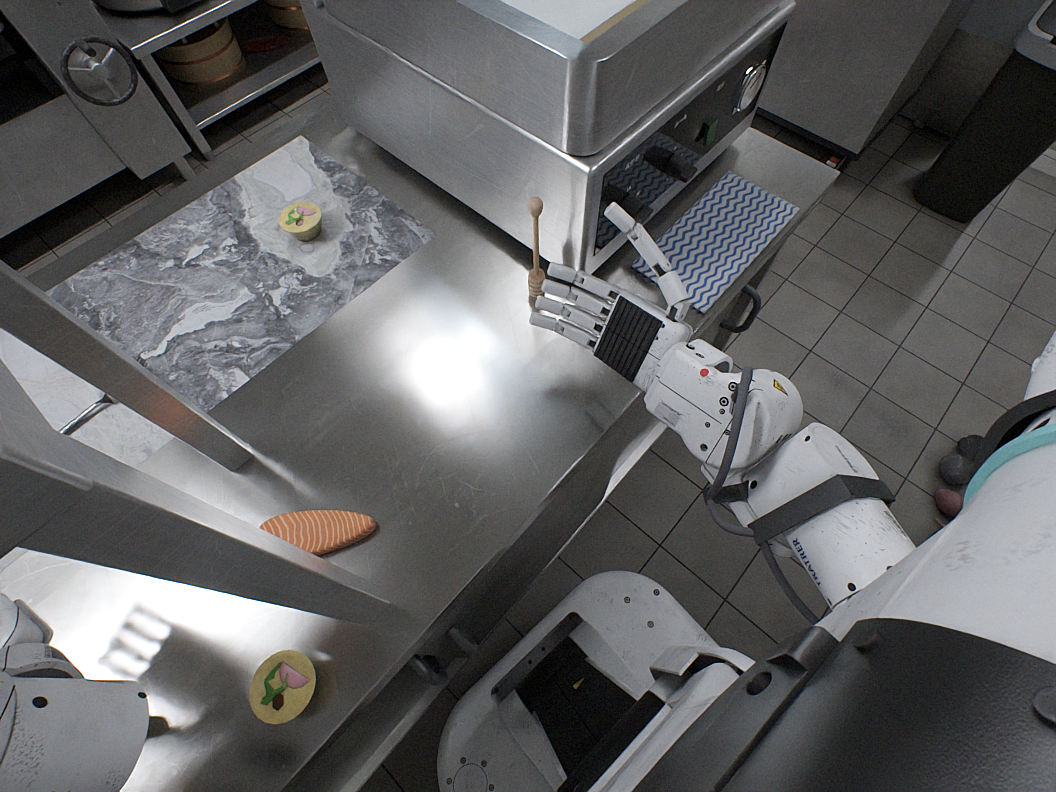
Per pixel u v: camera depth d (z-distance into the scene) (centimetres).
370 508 58.4
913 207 193.7
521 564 90.4
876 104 168.2
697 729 13.8
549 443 61.7
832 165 190.2
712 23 56.4
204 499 59.0
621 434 87.7
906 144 209.2
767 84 186.9
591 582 99.5
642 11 49.2
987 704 8.1
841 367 163.3
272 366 66.8
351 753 87.7
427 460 60.9
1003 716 7.8
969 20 182.9
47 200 174.2
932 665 9.1
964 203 183.7
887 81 162.1
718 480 43.3
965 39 186.8
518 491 59.1
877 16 153.0
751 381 44.0
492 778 85.6
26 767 29.5
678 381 47.2
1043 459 12.1
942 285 177.3
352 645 52.1
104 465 20.0
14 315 34.6
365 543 56.6
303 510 58.4
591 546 139.3
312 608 39.1
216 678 50.9
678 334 51.7
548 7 58.6
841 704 9.7
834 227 189.6
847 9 156.7
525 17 48.9
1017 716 7.8
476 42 52.3
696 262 73.3
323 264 74.3
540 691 79.1
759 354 165.7
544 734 65.3
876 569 37.6
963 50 189.1
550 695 74.1
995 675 8.3
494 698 94.4
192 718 49.4
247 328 69.4
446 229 77.2
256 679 48.1
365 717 78.3
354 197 80.2
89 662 51.7
